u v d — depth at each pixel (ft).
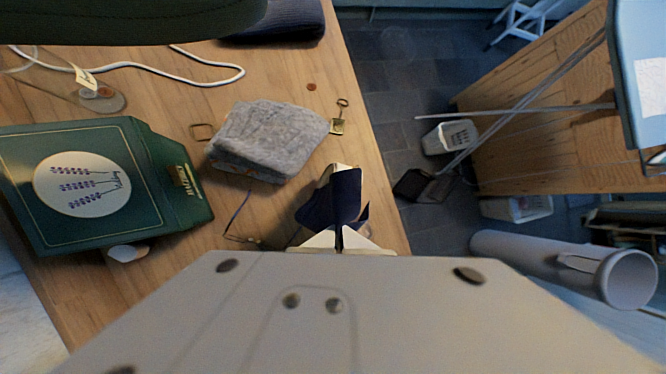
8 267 0.580
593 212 5.555
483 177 4.445
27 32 0.258
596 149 2.653
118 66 0.786
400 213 4.440
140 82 0.812
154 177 0.602
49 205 0.547
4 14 0.235
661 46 1.678
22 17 0.241
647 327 3.259
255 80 0.909
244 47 0.895
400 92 4.346
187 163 0.809
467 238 4.877
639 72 1.619
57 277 0.648
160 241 0.845
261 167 0.770
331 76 0.987
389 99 4.292
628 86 1.615
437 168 4.617
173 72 0.836
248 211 0.920
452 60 4.617
